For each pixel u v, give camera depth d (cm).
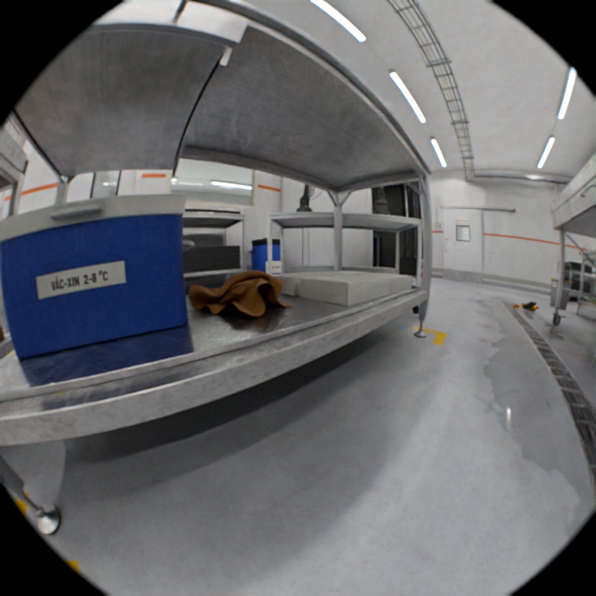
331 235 209.9
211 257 166.8
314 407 45.8
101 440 20.6
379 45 89.8
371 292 53.5
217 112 35.7
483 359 58.5
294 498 21.4
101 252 18.4
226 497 19.9
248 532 14.3
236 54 16.2
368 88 28.5
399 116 248.1
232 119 40.8
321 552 11.8
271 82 27.3
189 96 18.0
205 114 35.1
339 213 115.0
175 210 26.1
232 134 49.3
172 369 19.0
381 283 57.3
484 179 342.9
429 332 94.0
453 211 444.5
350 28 66.3
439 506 15.3
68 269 14.4
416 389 49.3
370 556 10.2
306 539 14.0
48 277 11.5
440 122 226.1
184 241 34.3
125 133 19.7
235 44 9.2
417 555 8.3
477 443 24.9
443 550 7.4
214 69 14.1
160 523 11.0
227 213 165.5
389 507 18.0
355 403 46.6
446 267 500.5
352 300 47.3
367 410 43.5
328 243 215.0
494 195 336.0
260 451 31.4
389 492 20.9
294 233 254.2
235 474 25.1
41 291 10.7
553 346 50.6
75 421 7.7
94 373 12.6
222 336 27.2
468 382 47.1
